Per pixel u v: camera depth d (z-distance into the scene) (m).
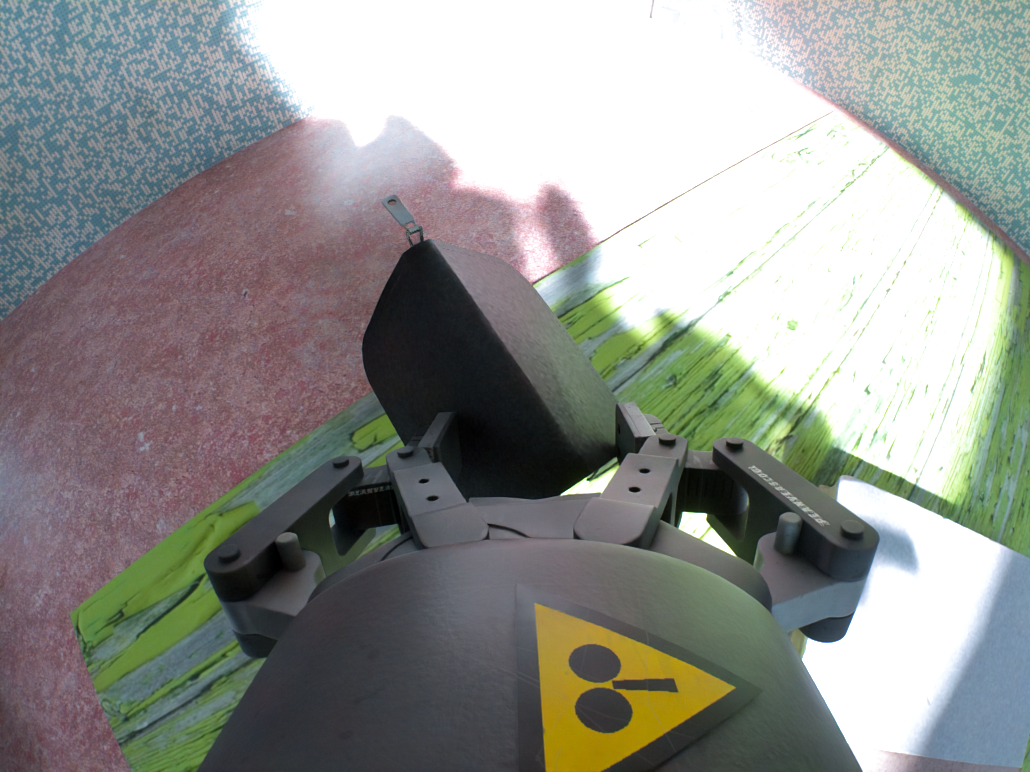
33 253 0.322
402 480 0.102
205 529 0.233
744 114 0.469
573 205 0.367
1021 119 0.301
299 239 0.353
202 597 0.213
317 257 0.341
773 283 0.325
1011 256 0.371
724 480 0.115
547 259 0.335
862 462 0.251
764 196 0.381
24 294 0.337
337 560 0.110
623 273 0.326
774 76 0.548
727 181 0.389
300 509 0.100
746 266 0.333
